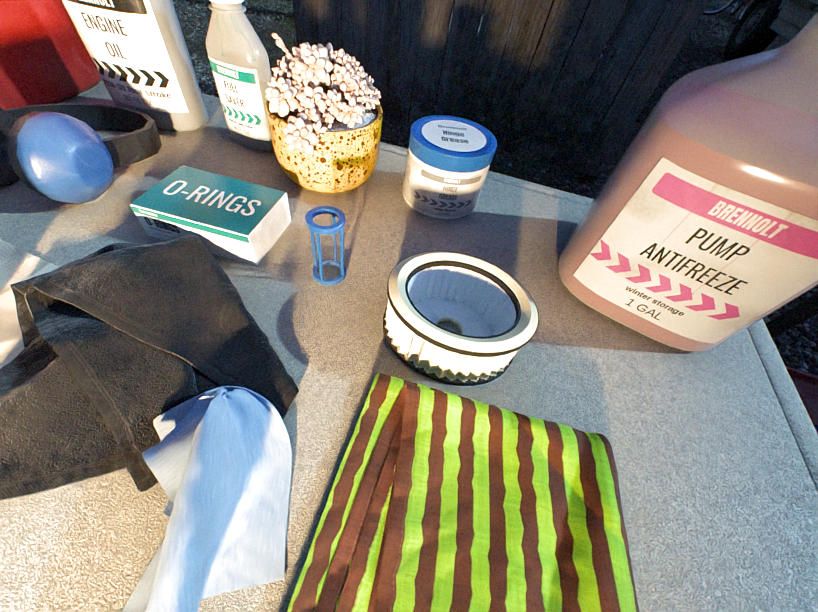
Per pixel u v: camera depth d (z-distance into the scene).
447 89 1.829
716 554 0.207
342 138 0.325
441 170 0.336
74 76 0.446
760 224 0.211
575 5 1.436
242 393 0.218
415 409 0.227
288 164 0.354
